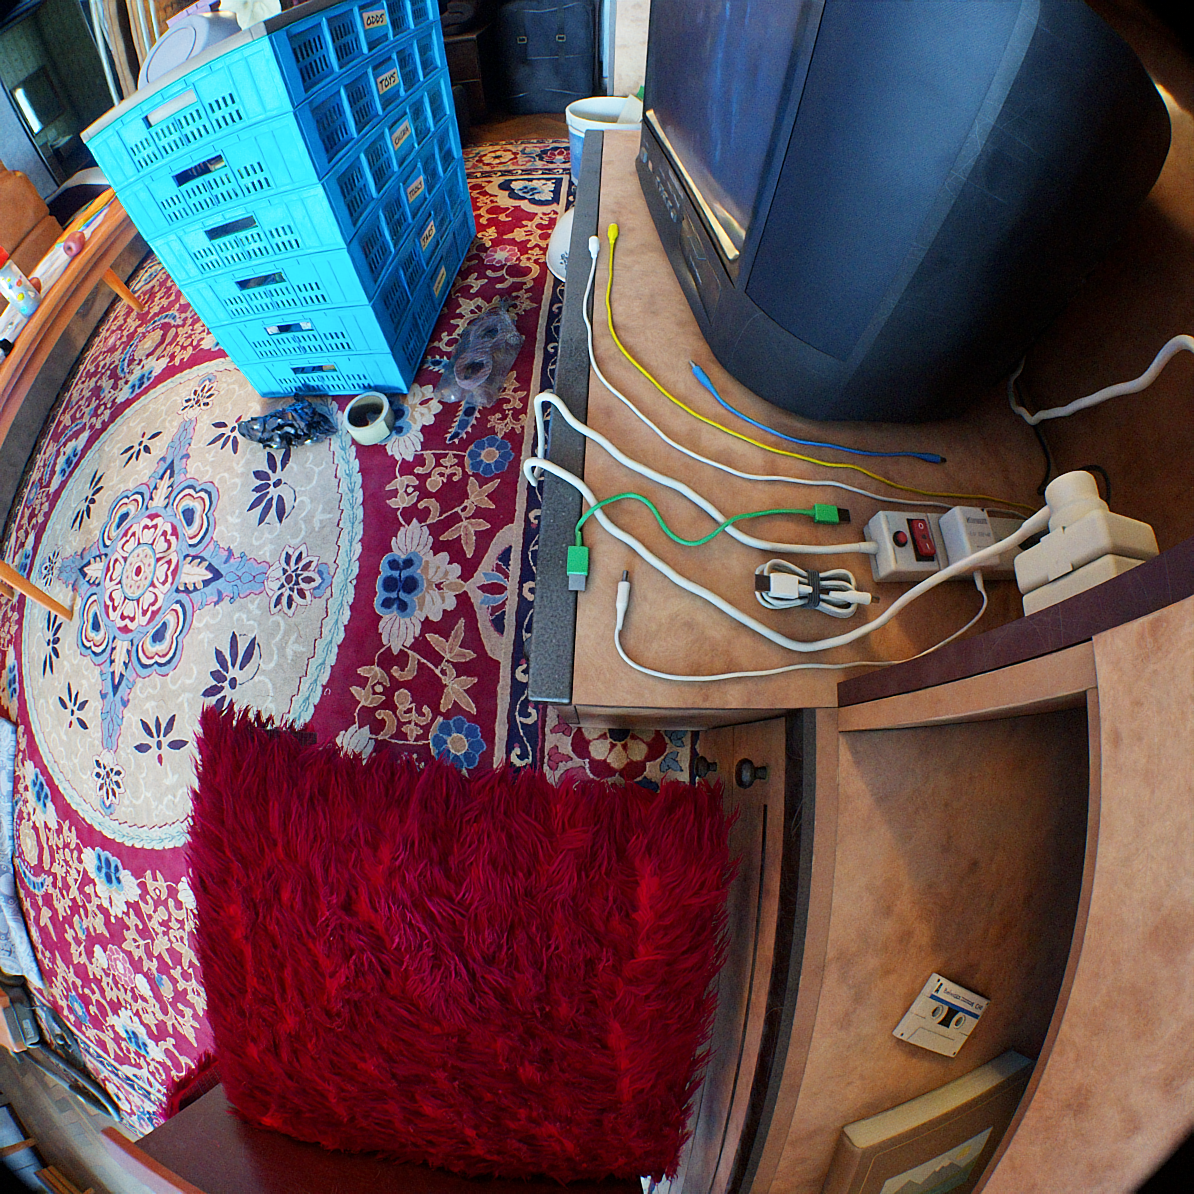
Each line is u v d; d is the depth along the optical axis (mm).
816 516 383
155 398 1016
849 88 150
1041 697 147
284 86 314
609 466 404
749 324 362
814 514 385
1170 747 67
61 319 609
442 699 788
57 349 967
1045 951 259
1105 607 115
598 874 378
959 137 133
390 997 324
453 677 799
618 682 352
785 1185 202
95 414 1023
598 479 400
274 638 816
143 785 718
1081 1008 62
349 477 913
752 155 261
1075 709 334
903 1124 195
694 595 371
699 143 337
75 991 510
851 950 286
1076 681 128
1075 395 365
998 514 396
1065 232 160
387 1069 300
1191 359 175
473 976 337
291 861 365
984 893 290
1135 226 183
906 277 237
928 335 285
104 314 1208
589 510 382
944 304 253
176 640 812
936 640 359
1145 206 154
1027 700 156
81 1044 440
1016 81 81
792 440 411
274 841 373
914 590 299
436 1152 279
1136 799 76
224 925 337
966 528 320
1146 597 94
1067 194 132
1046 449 417
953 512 330
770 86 200
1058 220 154
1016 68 74
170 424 982
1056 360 386
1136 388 131
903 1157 169
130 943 600
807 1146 220
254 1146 215
